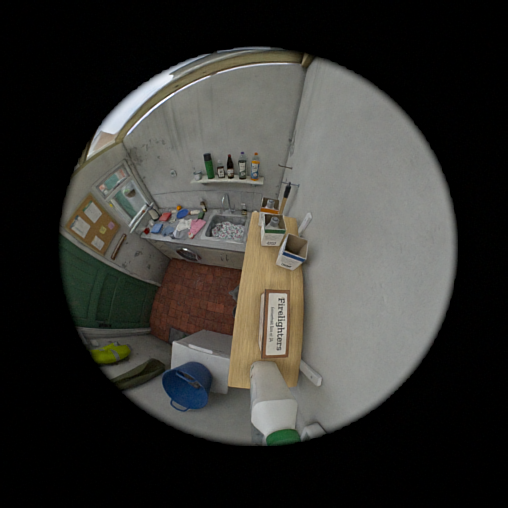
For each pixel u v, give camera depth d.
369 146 0.090
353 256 0.163
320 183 0.295
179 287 1.660
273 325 0.186
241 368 0.195
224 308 1.590
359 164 0.129
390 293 0.076
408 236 0.059
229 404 0.346
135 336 0.751
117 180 0.865
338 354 0.121
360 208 0.147
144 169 0.774
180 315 1.416
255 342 0.240
